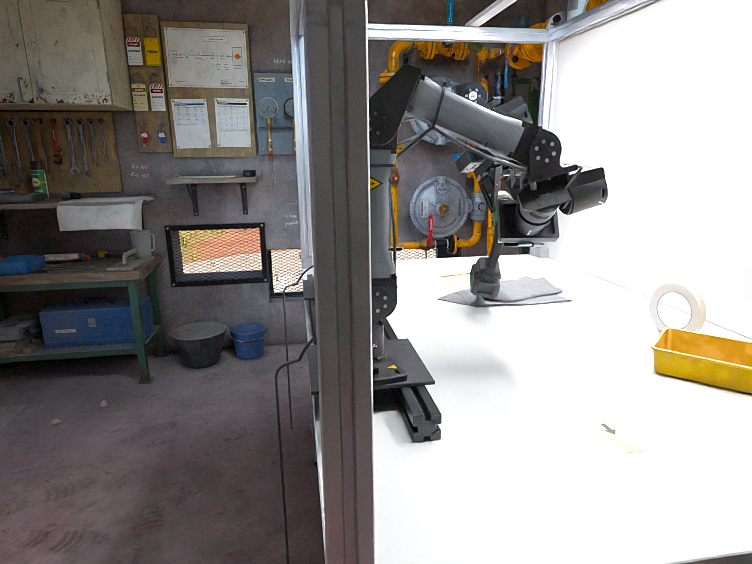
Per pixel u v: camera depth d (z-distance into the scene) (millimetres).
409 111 726
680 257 1235
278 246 3086
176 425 2279
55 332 2654
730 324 1101
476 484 600
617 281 1484
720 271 1120
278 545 1573
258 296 3140
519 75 3085
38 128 2662
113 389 2637
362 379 383
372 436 397
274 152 2925
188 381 2721
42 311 2630
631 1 1304
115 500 1786
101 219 2490
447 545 507
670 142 1248
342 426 400
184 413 2384
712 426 721
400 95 703
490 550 500
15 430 2251
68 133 2719
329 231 352
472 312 1245
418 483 603
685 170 1205
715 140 1115
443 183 2883
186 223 2963
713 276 1139
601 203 795
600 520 539
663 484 596
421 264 1788
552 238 867
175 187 2905
